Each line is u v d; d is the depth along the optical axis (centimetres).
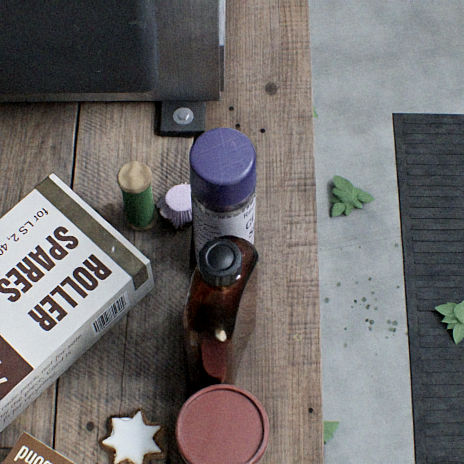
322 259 196.8
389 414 183.9
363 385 186.3
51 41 86.1
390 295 193.8
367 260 196.8
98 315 90.7
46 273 91.1
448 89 213.4
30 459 85.0
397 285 194.6
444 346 188.9
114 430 90.3
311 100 106.0
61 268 91.4
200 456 84.7
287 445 90.8
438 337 189.8
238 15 110.6
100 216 93.6
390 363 188.1
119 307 93.4
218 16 91.7
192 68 99.1
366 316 191.9
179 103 104.4
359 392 185.7
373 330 190.8
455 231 199.0
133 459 89.2
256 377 93.5
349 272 195.7
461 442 181.1
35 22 83.6
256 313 96.1
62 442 90.7
